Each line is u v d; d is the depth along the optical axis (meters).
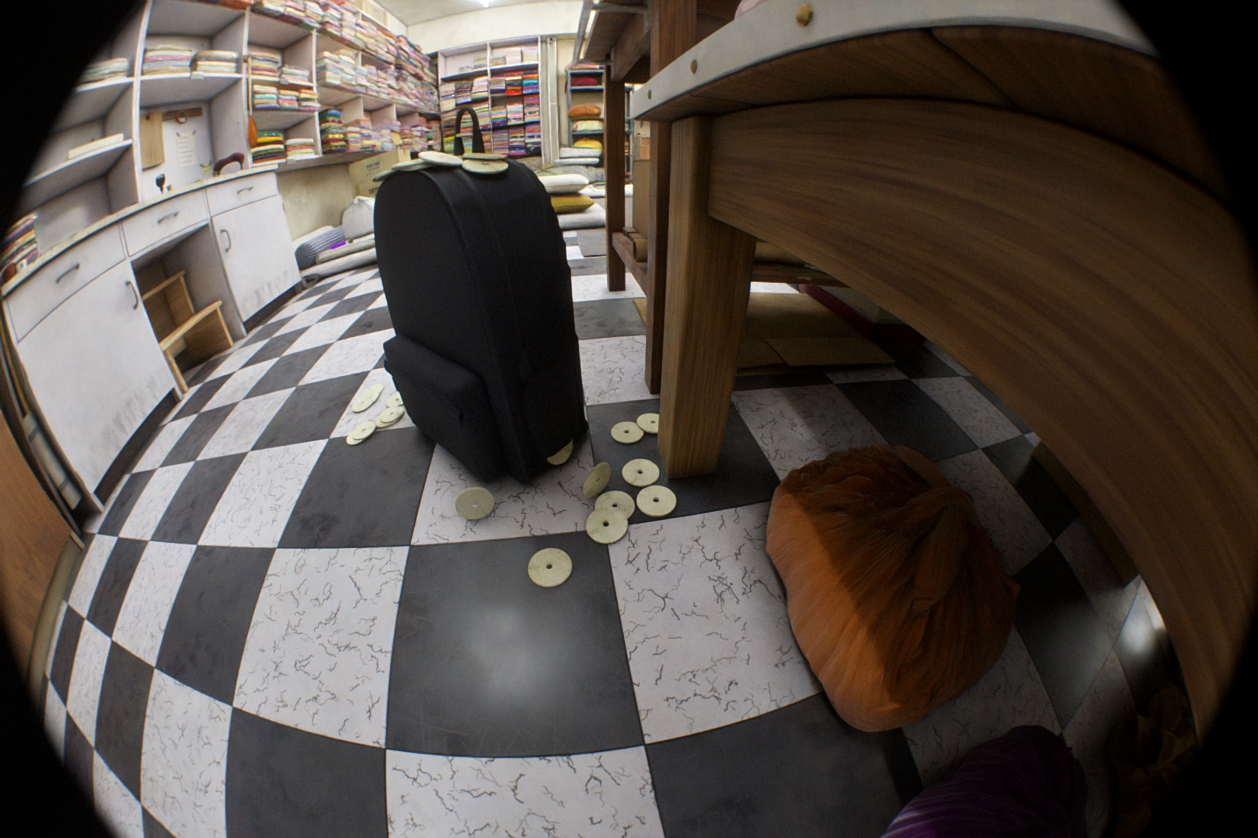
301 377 0.755
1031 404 0.068
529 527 0.444
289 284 1.375
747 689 0.295
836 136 0.121
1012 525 0.400
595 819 0.204
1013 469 0.496
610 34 0.489
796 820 0.188
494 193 0.314
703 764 0.242
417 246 0.345
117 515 0.320
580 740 0.262
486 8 2.514
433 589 0.371
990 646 0.190
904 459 0.295
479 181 0.305
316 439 0.565
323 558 0.382
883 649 0.214
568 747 0.256
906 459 0.294
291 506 0.441
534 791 0.221
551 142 4.226
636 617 0.359
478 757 0.241
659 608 0.366
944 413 0.631
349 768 0.199
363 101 1.959
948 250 0.088
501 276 0.337
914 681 0.189
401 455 0.537
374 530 0.426
